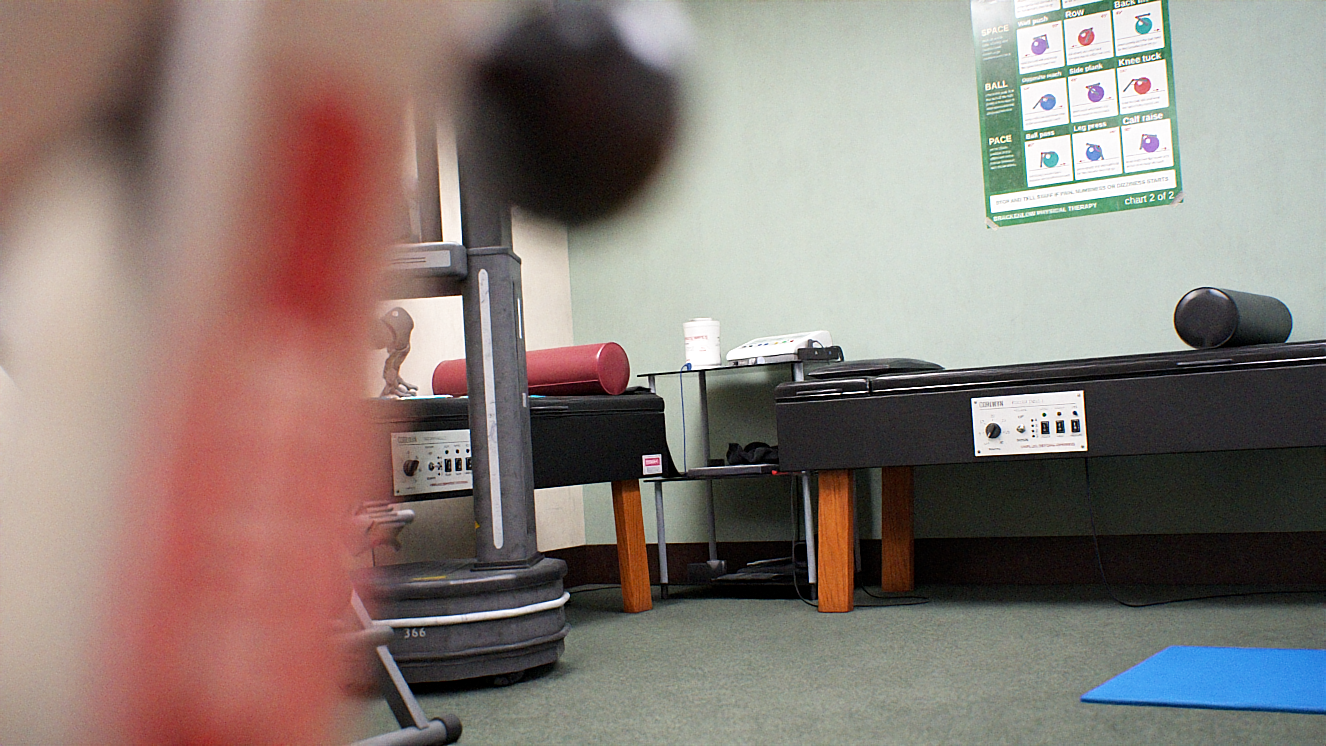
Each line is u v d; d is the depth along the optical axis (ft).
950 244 15.625
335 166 0.767
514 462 11.031
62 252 0.750
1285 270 13.875
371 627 8.848
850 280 16.236
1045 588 14.697
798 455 13.862
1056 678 9.674
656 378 17.569
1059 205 15.006
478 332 11.046
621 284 17.833
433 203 11.449
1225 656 9.908
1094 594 13.972
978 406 12.990
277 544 0.721
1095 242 14.816
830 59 16.364
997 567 15.332
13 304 0.768
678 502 17.406
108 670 0.649
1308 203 13.769
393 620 10.441
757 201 16.849
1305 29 13.783
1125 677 9.365
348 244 0.770
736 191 16.994
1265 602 12.681
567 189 0.975
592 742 8.549
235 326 0.712
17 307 0.764
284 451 0.729
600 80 0.962
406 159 0.808
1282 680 8.938
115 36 0.704
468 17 0.913
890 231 15.986
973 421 13.012
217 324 0.705
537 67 0.959
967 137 15.526
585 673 11.120
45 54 0.670
